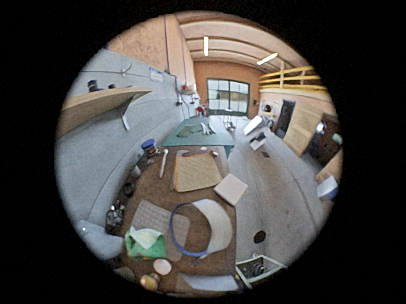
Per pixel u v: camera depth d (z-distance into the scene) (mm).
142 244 56
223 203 200
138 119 366
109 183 166
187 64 1318
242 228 539
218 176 279
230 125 2822
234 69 2218
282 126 3134
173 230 134
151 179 287
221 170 304
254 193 897
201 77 3013
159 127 641
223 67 2281
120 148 256
